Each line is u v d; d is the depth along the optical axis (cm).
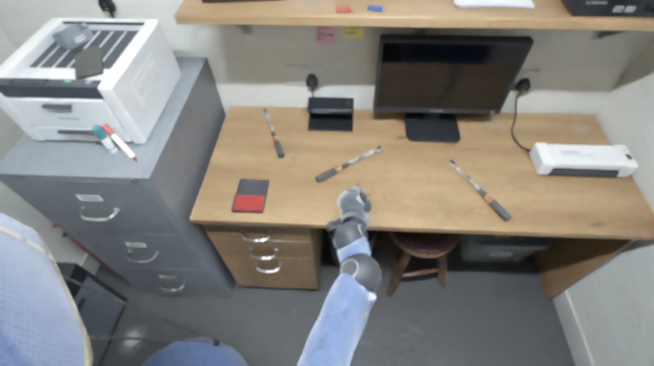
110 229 124.0
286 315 170.3
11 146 137.0
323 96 149.6
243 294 177.0
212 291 170.3
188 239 127.2
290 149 137.6
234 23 98.5
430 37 113.7
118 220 118.5
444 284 175.2
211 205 121.5
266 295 176.5
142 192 104.2
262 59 136.6
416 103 133.3
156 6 121.9
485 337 163.2
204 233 138.8
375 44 129.2
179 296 176.7
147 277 159.6
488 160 132.9
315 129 142.9
